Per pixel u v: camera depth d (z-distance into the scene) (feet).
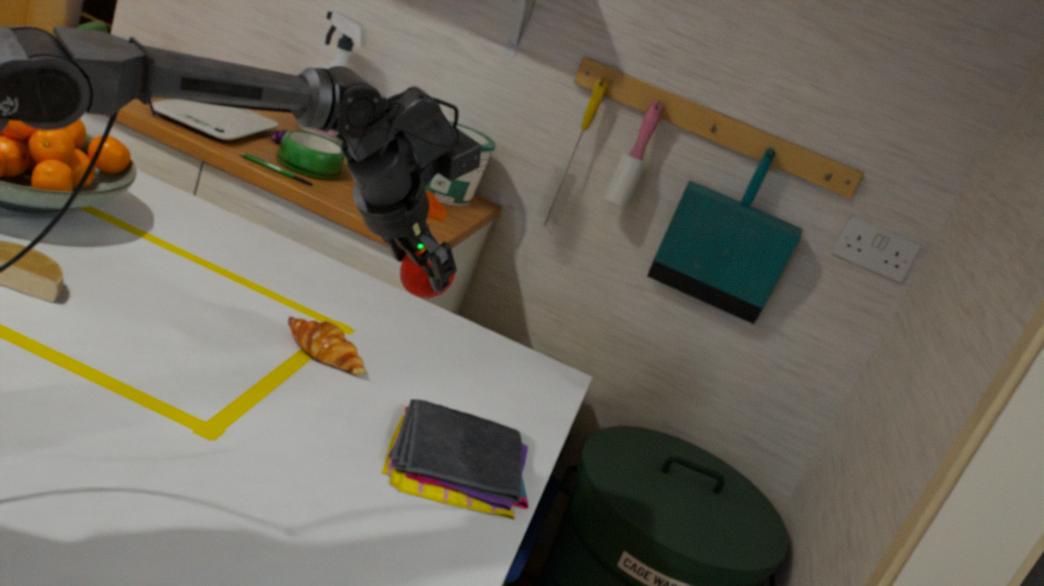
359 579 2.898
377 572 2.956
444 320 4.895
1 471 2.764
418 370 4.286
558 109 6.272
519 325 6.760
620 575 5.468
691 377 6.517
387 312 4.731
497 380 4.485
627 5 5.978
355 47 6.538
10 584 2.413
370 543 3.071
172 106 5.653
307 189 5.357
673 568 5.323
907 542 3.986
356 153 2.921
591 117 6.061
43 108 2.277
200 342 3.822
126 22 6.963
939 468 3.976
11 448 2.867
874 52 5.667
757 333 6.312
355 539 3.062
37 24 13.817
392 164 3.006
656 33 5.976
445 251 3.269
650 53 6.018
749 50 5.854
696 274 6.175
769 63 5.843
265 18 6.660
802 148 5.869
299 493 3.172
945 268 5.354
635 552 5.386
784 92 5.864
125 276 4.094
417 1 6.335
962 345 4.519
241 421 3.428
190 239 4.673
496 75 6.324
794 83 5.834
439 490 3.459
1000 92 5.543
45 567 2.503
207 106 5.911
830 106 5.814
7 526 2.584
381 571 2.967
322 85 2.755
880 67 5.680
